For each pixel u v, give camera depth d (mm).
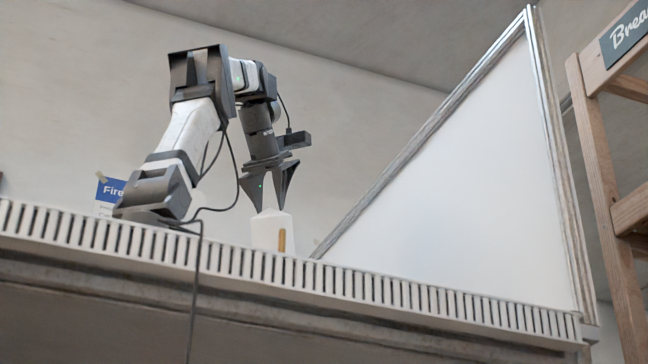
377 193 1915
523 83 1407
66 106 2542
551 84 1318
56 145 2458
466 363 1022
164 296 875
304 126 2879
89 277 853
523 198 1326
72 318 1035
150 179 1063
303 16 2905
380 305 929
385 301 936
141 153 2560
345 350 1116
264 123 1518
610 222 1507
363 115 3019
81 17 2746
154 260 847
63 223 829
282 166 1500
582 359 1060
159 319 1033
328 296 908
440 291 974
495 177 1425
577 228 1167
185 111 1214
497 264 1355
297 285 900
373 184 1906
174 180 1063
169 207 1018
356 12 2884
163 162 1098
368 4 2850
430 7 2857
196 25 2928
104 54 2703
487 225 1414
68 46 2663
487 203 1431
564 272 1180
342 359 1146
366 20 2917
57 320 1041
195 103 1228
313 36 2992
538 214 1275
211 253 881
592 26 2491
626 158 3633
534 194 1298
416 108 3148
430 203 1644
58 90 2561
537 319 1011
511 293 1297
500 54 1495
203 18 2922
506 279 1319
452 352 990
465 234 1480
